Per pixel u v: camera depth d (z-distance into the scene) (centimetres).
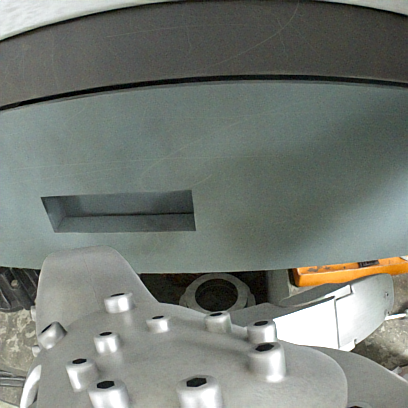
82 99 17.6
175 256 24.4
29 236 24.0
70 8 12.2
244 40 15.2
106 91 17.4
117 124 18.5
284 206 21.5
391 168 19.5
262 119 18.1
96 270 9.4
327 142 18.7
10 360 43.0
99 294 8.2
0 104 17.1
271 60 15.7
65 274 9.0
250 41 15.2
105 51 15.6
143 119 18.3
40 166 20.2
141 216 24.7
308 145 18.9
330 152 19.1
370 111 17.4
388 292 11.8
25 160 19.9
